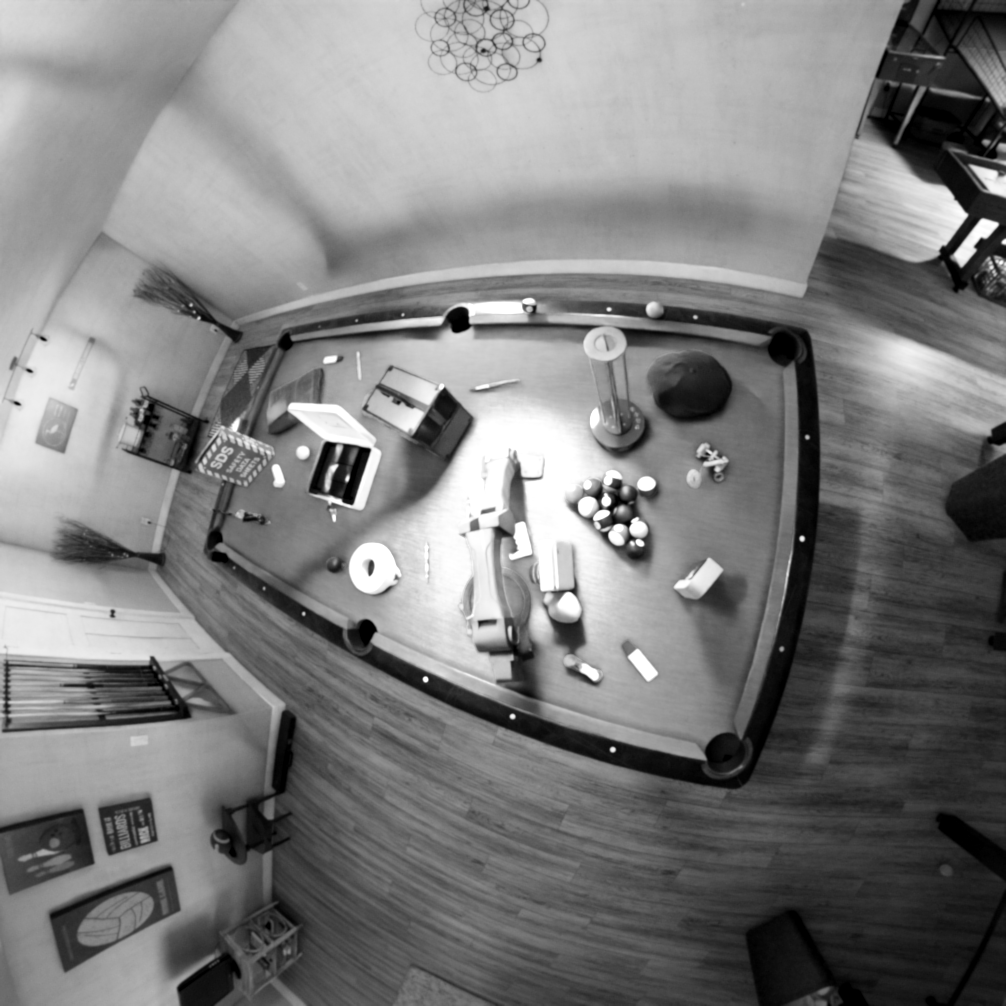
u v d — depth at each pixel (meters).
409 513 1.237
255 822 1.674
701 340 1.002
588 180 1.417
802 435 0.791
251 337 3.628
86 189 0.771
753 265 1.514
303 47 0.719
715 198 1.229
